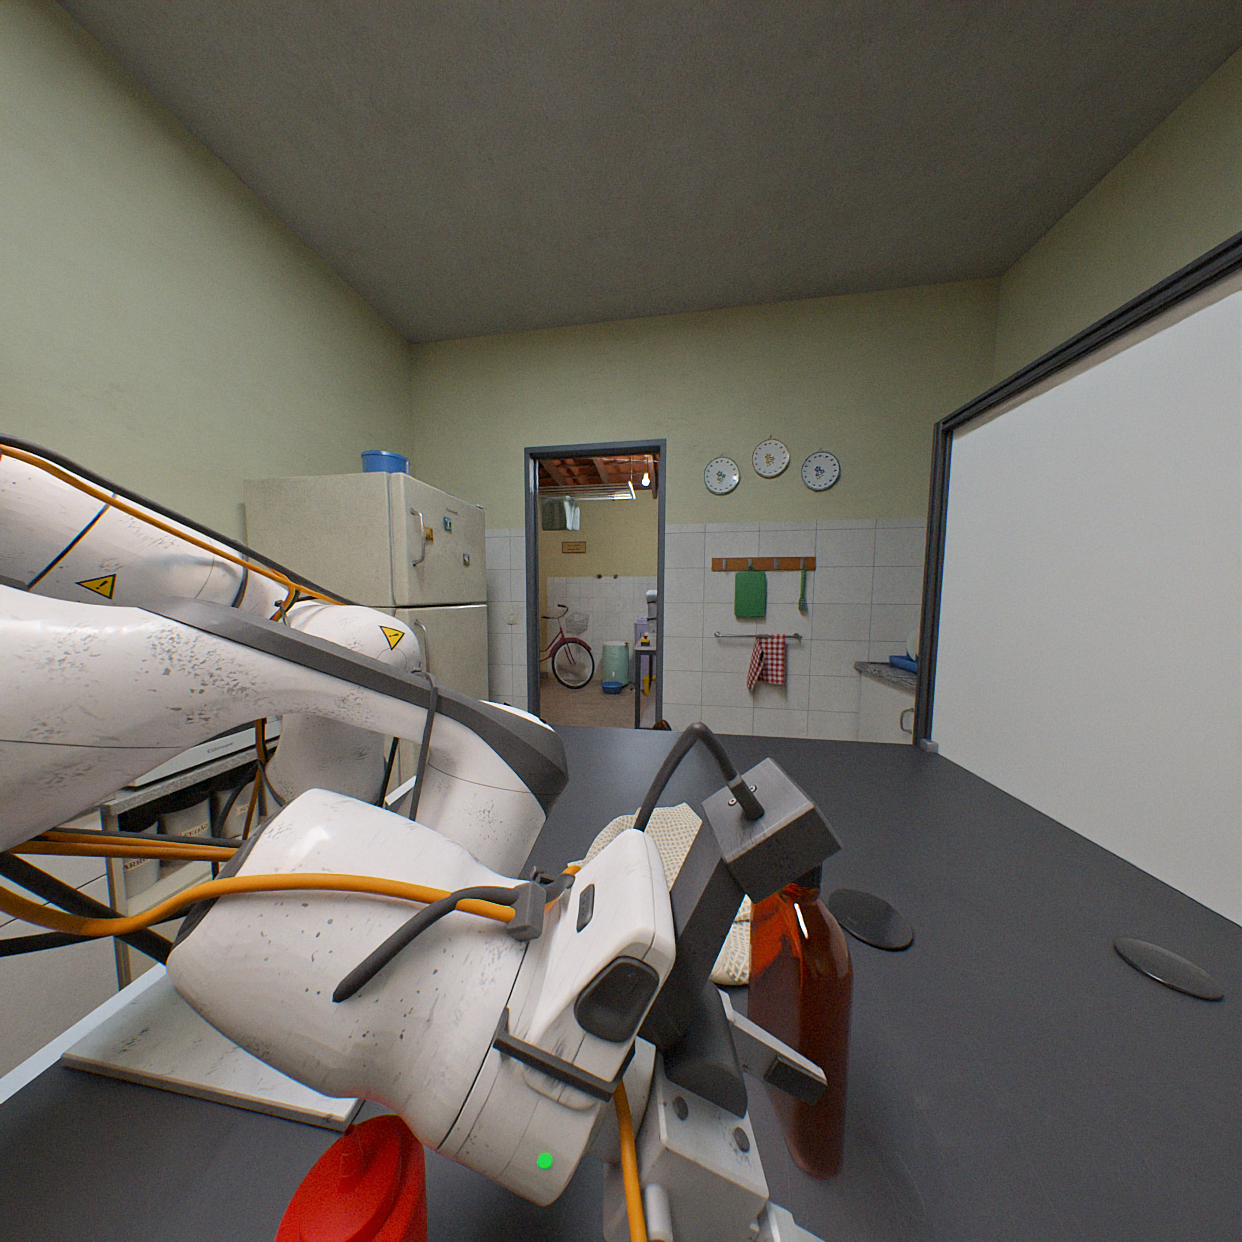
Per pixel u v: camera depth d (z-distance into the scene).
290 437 1.651
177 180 1.263
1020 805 0.762
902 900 0.524
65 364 1.036
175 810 1.030
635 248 1.727
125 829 0.943
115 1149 0.287
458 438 2.392
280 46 1.093
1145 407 0.587
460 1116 0.131
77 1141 0.291
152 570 0.280
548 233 1.656
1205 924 0.487
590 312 2.119
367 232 1.654
